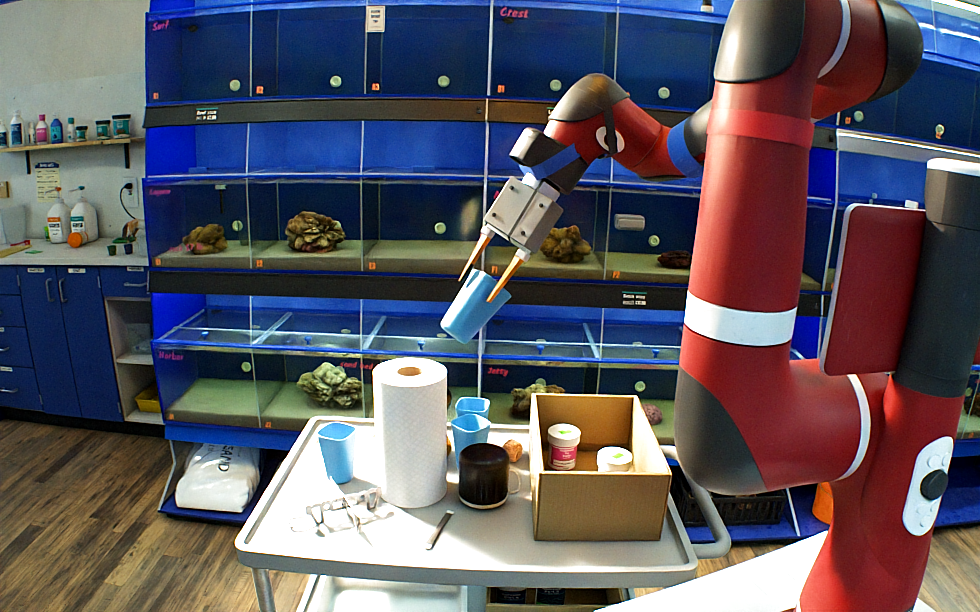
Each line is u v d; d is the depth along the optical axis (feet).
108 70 8.618
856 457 1.895
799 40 1.500
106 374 8.503
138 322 9.137
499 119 6.447
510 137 7.744
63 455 8.212
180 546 6.647
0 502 6.856
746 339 1.744
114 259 7.897
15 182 9.082
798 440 1.837
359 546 3.093
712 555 3.122
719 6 7.195
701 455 1.906
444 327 3.032
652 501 3.138
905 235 1.674
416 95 6.451
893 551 1.818
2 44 8.395
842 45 1.569
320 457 3.919
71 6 8.270
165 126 6.440
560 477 3.094
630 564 3.031
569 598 4.270
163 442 8.927
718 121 1.705
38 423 9.043
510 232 2.921
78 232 8.636
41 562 5.946
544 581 2.940
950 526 7.191
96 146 8.934
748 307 1.718
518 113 6.448
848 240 1.661
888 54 1.638
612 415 4.043
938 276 1.625
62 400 8.655
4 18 8.258
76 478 7.689
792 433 1.830
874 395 1.910
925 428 1.718
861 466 1.924
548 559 3.067
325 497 3.500
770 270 1.681
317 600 3.867
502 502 3.503
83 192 9.159
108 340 8.344
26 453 8.112
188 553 6.548
